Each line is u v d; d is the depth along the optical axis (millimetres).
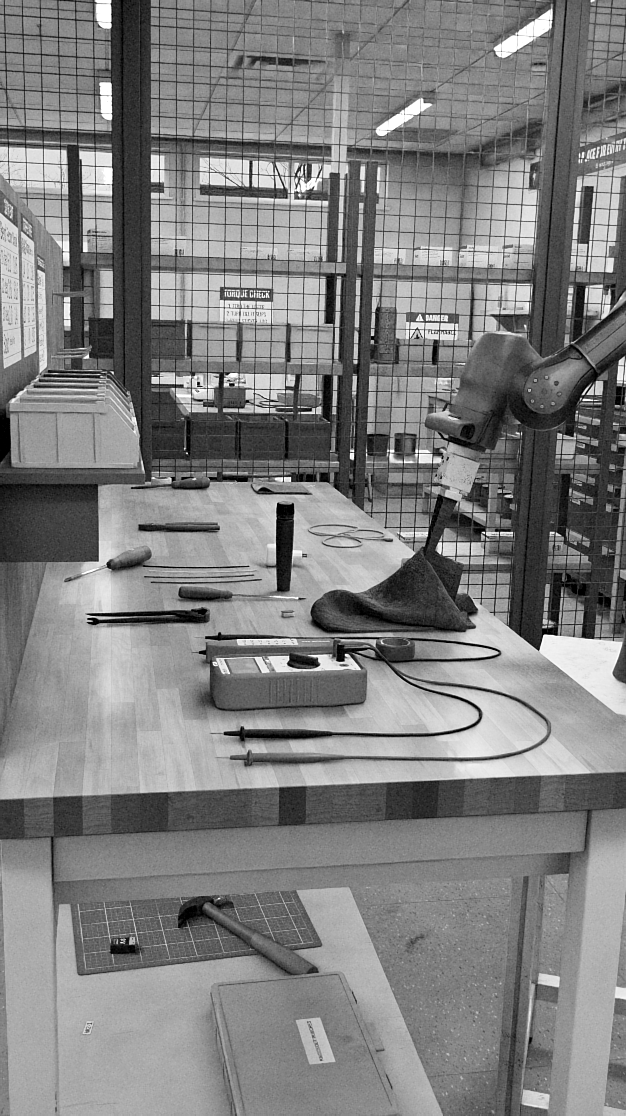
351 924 2161
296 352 3639
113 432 1216
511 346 1692
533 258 3605
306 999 1835
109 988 1934
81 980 1954
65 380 1633
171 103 6988
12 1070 1190
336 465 3690
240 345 3655
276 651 1529
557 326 3655
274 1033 1745
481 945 2503
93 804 1108
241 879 1275
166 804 1121
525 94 6383
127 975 1973
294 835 1197
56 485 1197
